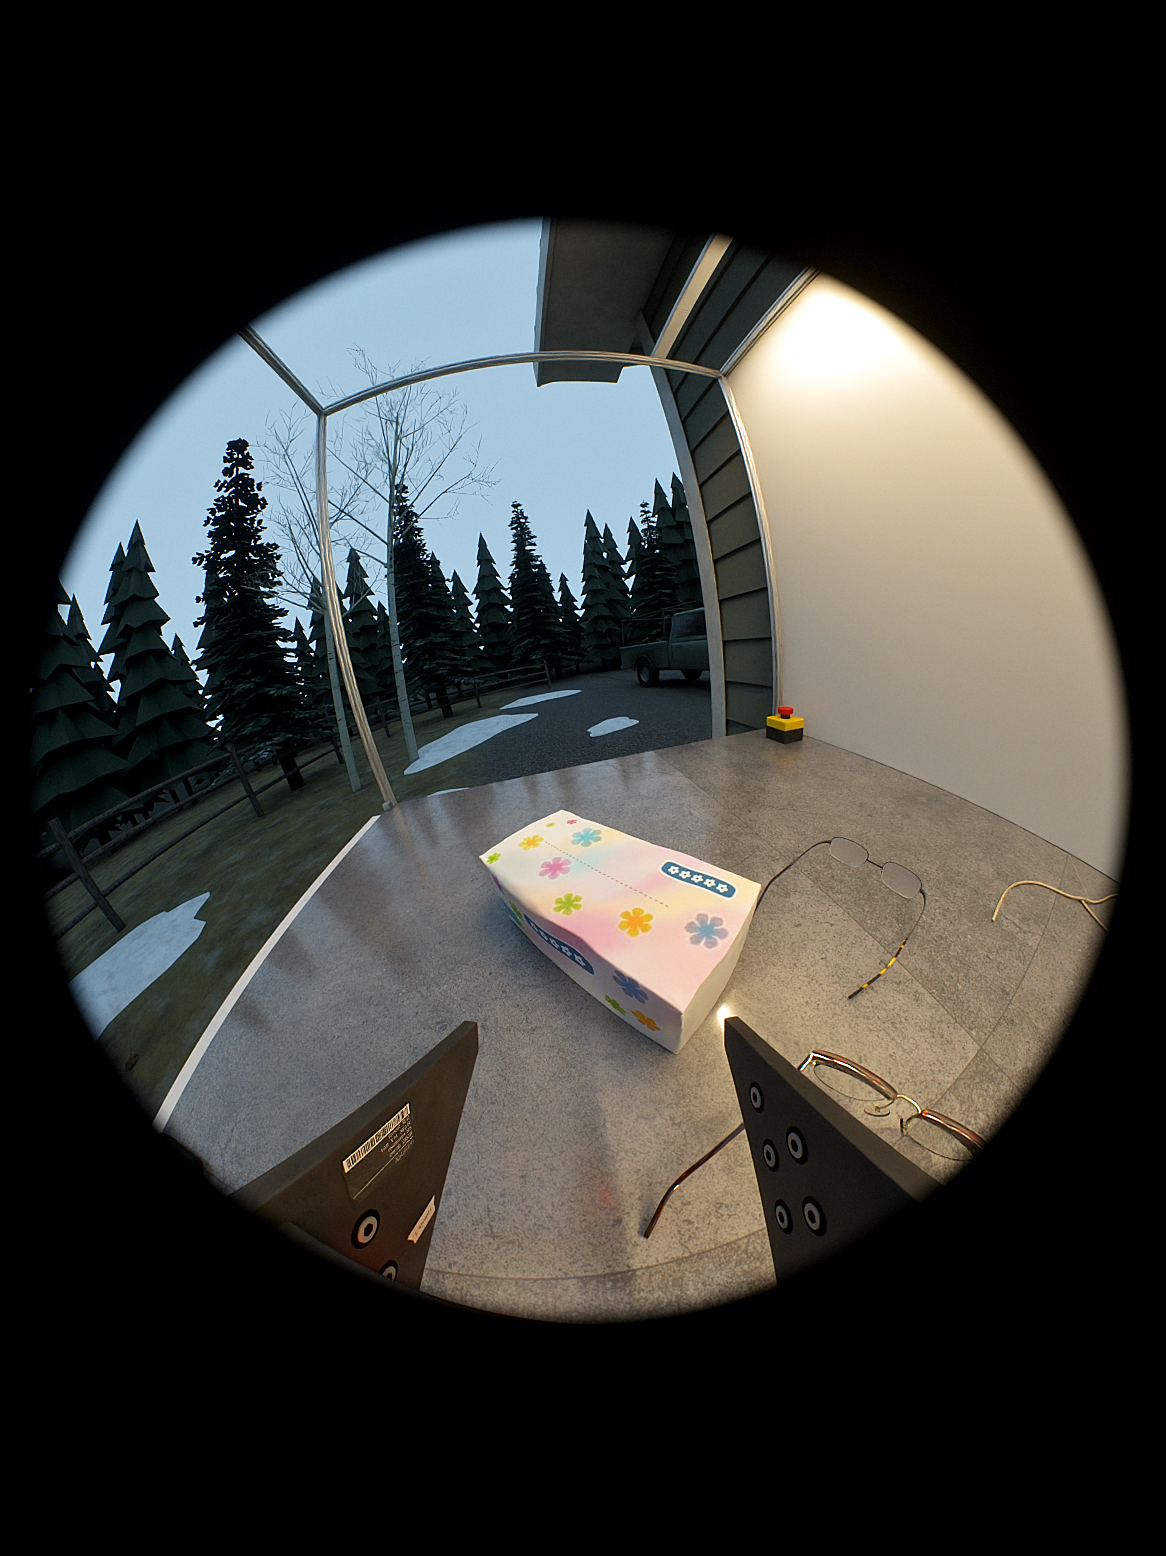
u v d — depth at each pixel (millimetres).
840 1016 122
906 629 301
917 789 314
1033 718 123
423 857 417
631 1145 90
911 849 224
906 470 167
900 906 174
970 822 208
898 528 237
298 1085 100
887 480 207
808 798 383
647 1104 112
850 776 408
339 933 269
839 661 471
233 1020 129
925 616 258
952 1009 76
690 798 460
